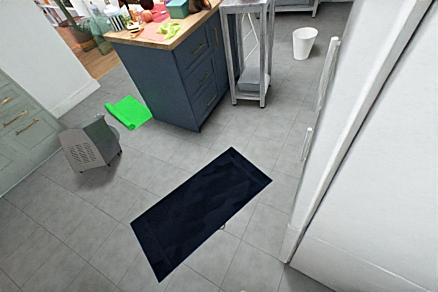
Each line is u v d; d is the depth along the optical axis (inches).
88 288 54.57
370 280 30.73
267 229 56.10
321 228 25.85
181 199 65.56
